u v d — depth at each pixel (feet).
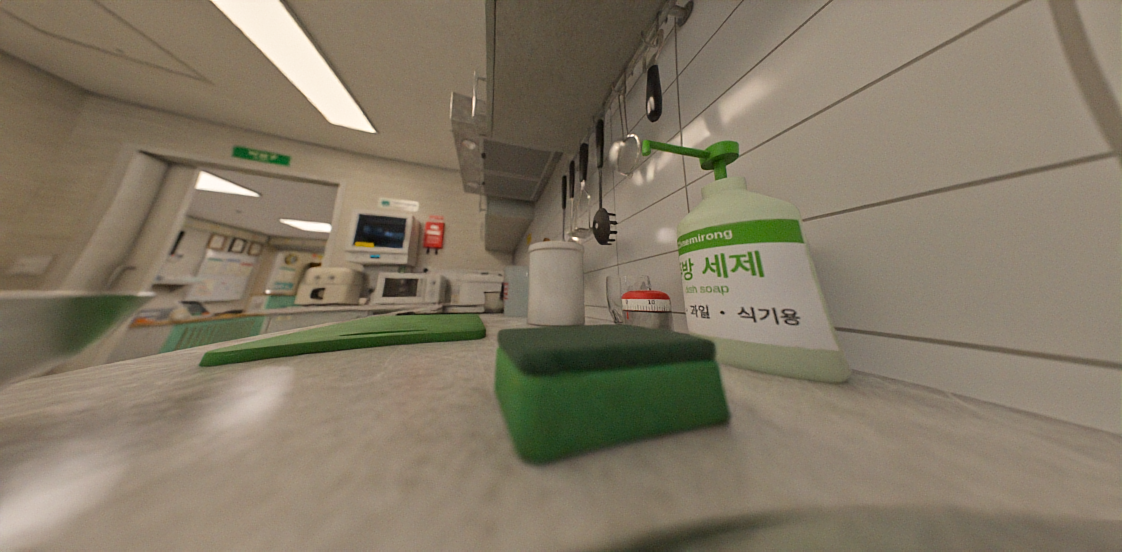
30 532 0.257
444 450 0.260
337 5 4.292
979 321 0.580
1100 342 0.521
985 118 0.599
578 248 1.494
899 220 0.650
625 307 1.011
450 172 8.727
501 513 0.191
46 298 0.362
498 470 0.230
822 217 0.752
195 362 0.777
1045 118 0.563
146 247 6.821
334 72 5.269
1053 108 0.560
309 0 4.301
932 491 0.275
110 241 6.536
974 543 0.212
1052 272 0.541
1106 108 0.536
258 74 5.657
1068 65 0.561
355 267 7.321
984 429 0.438
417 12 4.222
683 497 0.211
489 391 0.408
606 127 2.092
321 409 0.377
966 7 0.646
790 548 0.174
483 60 4.846
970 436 0.406
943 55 0.650
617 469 0.234
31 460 0.370
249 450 0.302
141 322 10.231
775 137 0.877
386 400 0.388
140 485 0.282
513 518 0.187
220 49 5.294
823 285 0.740
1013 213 0.565
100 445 0.374
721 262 0.646
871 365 0.674
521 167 3.674
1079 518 0.288
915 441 0.362
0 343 0.357
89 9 5.108
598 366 0.273
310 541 0.190
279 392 0.463
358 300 6.887
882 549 0.188
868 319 0.676
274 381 0.527
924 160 0.637
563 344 0.287
